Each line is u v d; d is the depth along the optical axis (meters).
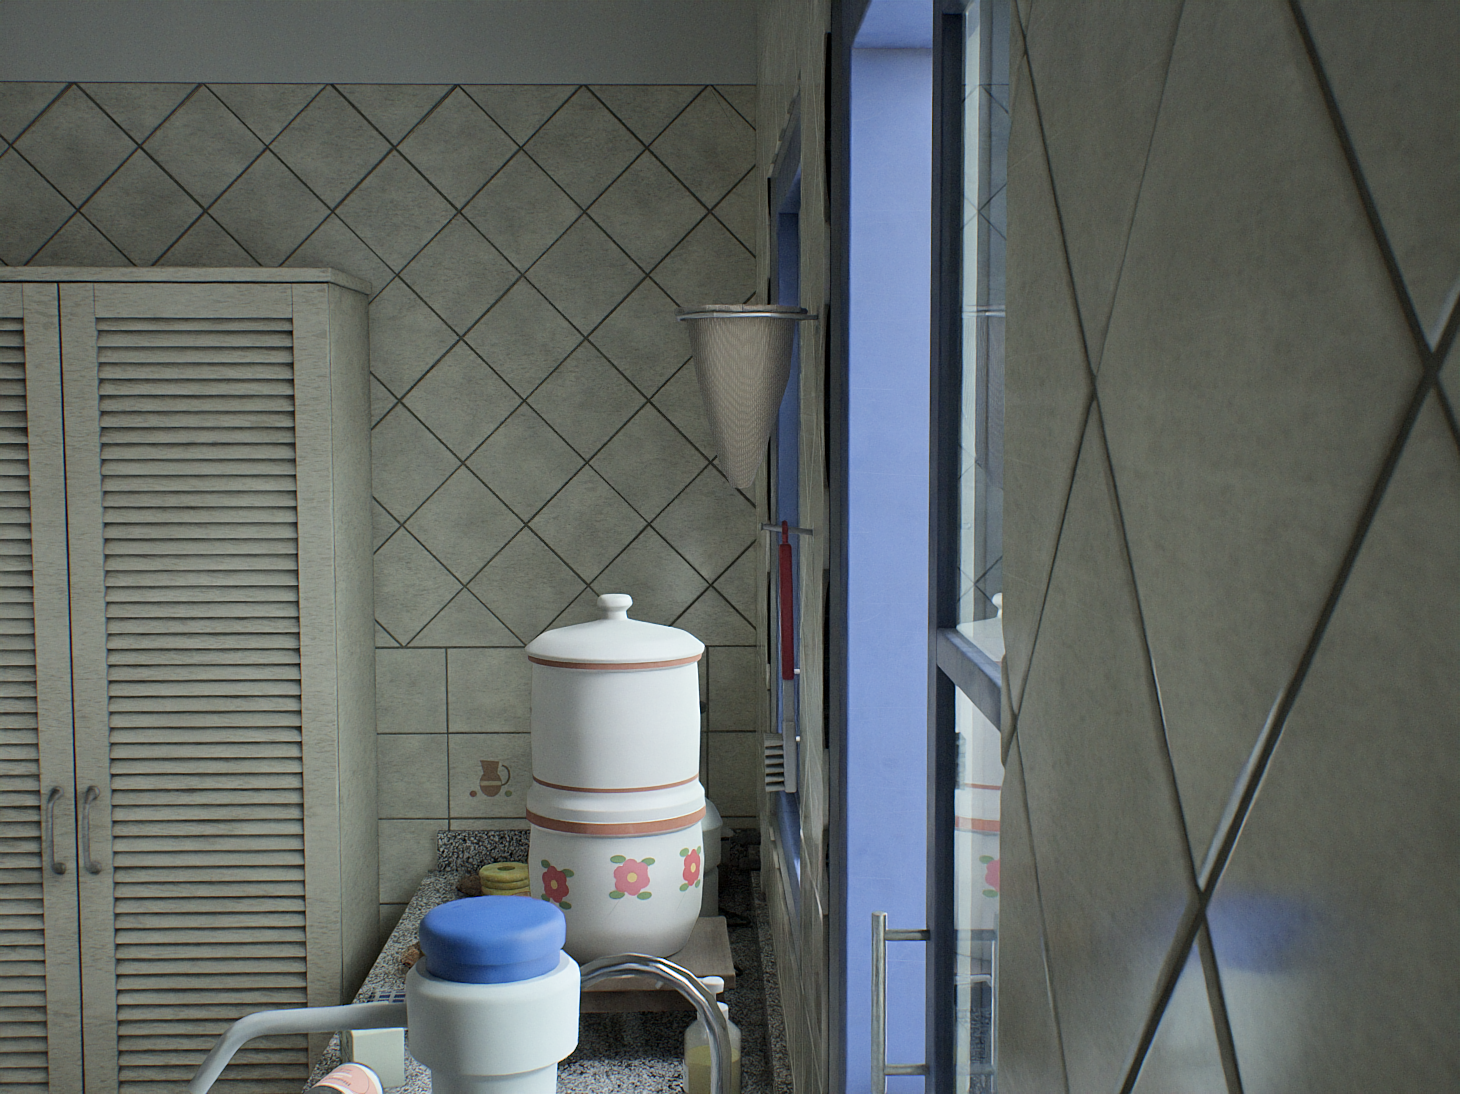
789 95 2.105
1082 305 0.511
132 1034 3.033
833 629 1.578
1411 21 0.277
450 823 3.395
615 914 2.379
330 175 3.288
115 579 2.970
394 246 3.301
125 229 3.291
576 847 2.381
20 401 2.946
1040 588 0.574
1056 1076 0.553
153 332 2.945
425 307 3.311
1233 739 0.368
